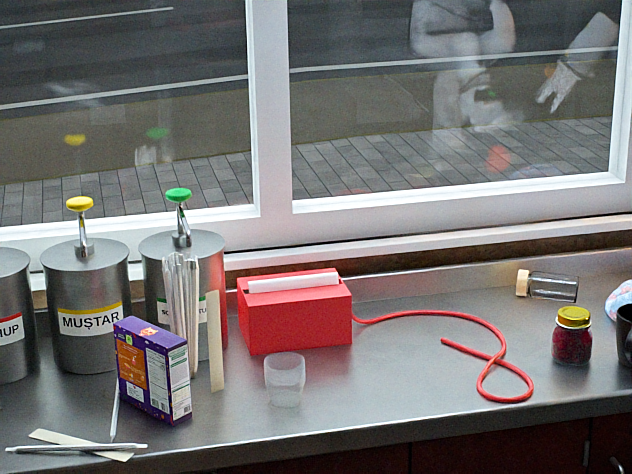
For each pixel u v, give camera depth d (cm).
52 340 183.8
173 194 179.8
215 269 182.1
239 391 175.8
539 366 181.7
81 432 165.2
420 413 168.4
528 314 200.1
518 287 205.0
